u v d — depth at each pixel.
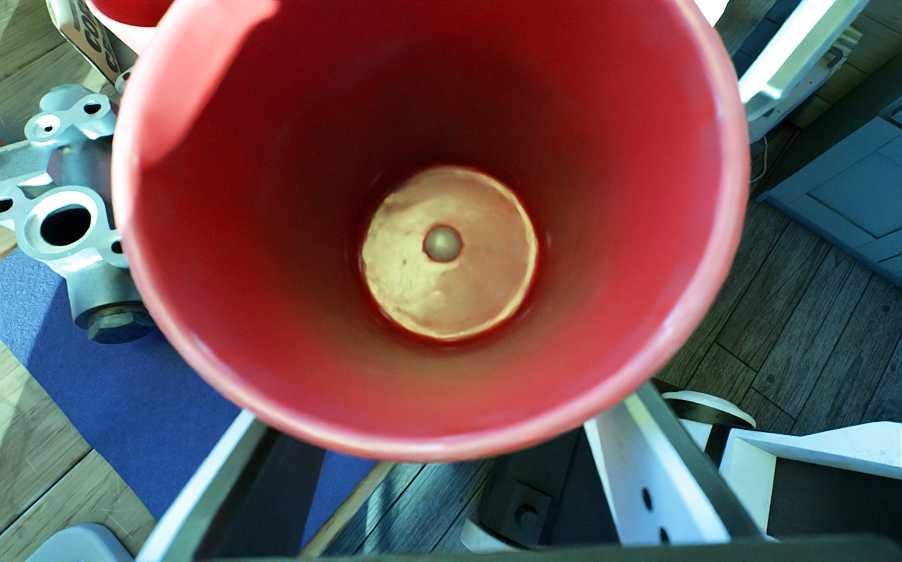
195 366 0.063
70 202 0.236
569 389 0.066
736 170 0.066
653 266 0.077
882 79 1.102
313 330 0.097
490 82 0.116
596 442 0.093
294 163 0.111
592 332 0.081
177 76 0.074
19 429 0.256
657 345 0.062
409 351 0.130
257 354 0.072
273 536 0.069
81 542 0.226
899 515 0.328
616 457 0.080
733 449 0.424
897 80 1.004
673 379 1.157
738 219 0.065
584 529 0.877
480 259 0.154
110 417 0.254
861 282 1.277
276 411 0.062
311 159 0.117
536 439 0.060
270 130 0.099
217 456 0.067
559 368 0.076
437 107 0.130
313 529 0.242
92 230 0.227
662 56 0.077
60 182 0.243
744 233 1.318
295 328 0.091
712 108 0.070
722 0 0.254
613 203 0.102
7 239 0.296
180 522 0.056
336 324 0.112
